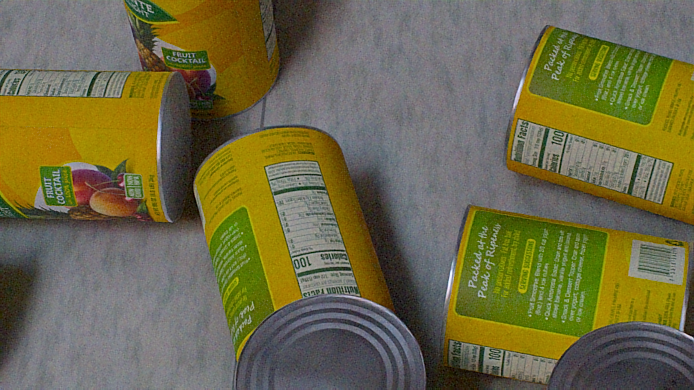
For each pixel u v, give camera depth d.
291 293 0.589
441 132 0.724
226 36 0.684
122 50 0.767
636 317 0.578
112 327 0.670
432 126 0.726
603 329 0.543
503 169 0.709
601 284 0.583
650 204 0.654
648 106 0.635
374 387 0.534
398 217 0.696
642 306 0.578
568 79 0.646
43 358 0.663
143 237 0.698
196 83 0.709
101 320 0.672
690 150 0.629
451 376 0.645
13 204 0.666
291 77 0.750
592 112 0.640
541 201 0.696
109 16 0.782
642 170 0.640
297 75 0.750
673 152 0.631
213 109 0.728
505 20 0.764
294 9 0.777
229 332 0.665
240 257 0.610
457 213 0.695
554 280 0.586
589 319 0.581
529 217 0.615
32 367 0.660
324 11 0.775
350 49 0.759
